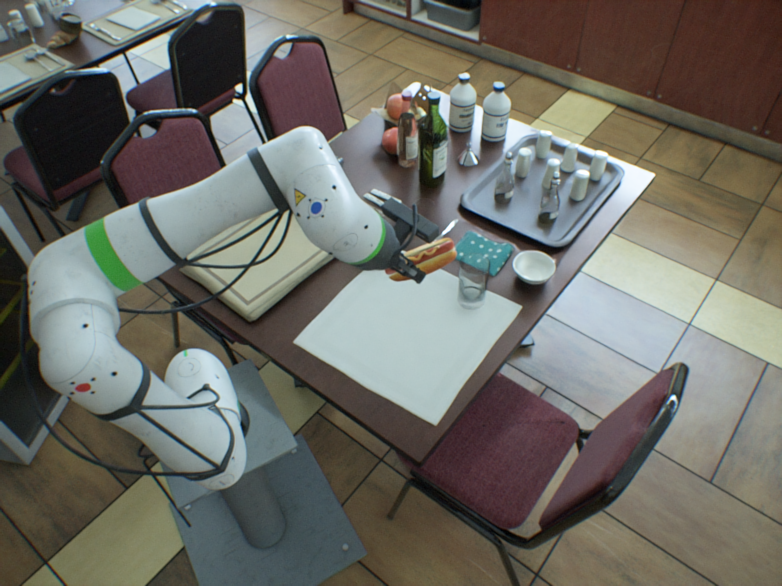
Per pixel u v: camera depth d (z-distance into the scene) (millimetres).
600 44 3318
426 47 4036
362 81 3777
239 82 2815
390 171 1990
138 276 1004
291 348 1527
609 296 2598
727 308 2540
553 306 2569
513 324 1560
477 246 1740
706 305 2553
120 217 986
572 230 1755
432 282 1662
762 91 2952
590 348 2424
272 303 1610
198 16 2375
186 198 997
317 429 2219
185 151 2002
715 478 2063
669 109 3297
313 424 2233
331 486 2077
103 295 956
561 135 3360
